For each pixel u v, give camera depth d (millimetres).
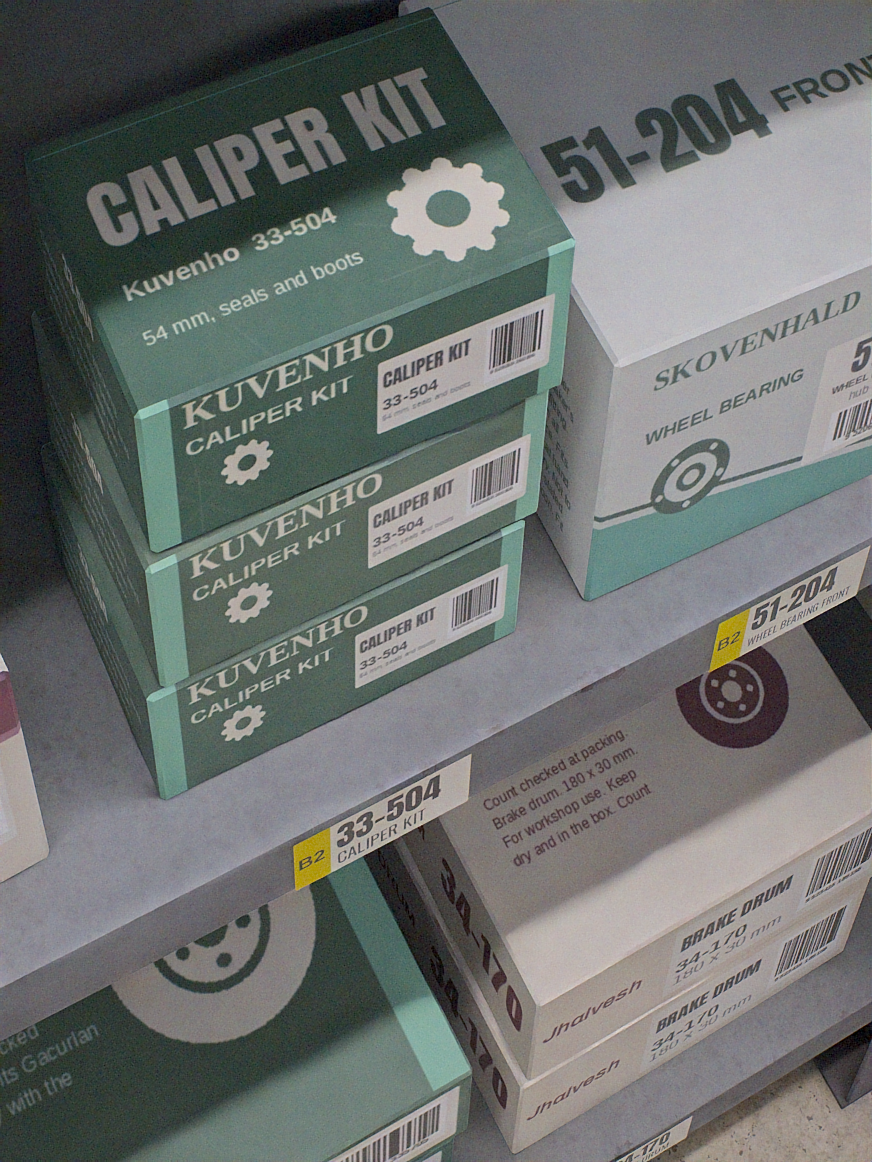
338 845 611
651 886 886
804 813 905
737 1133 1103
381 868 1016
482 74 618
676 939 886
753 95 616
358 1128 856
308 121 534
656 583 645
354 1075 868
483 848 894
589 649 631
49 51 769
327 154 527
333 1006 885
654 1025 947
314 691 600
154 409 483
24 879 587
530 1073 906
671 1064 994
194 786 604
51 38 773
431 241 512
